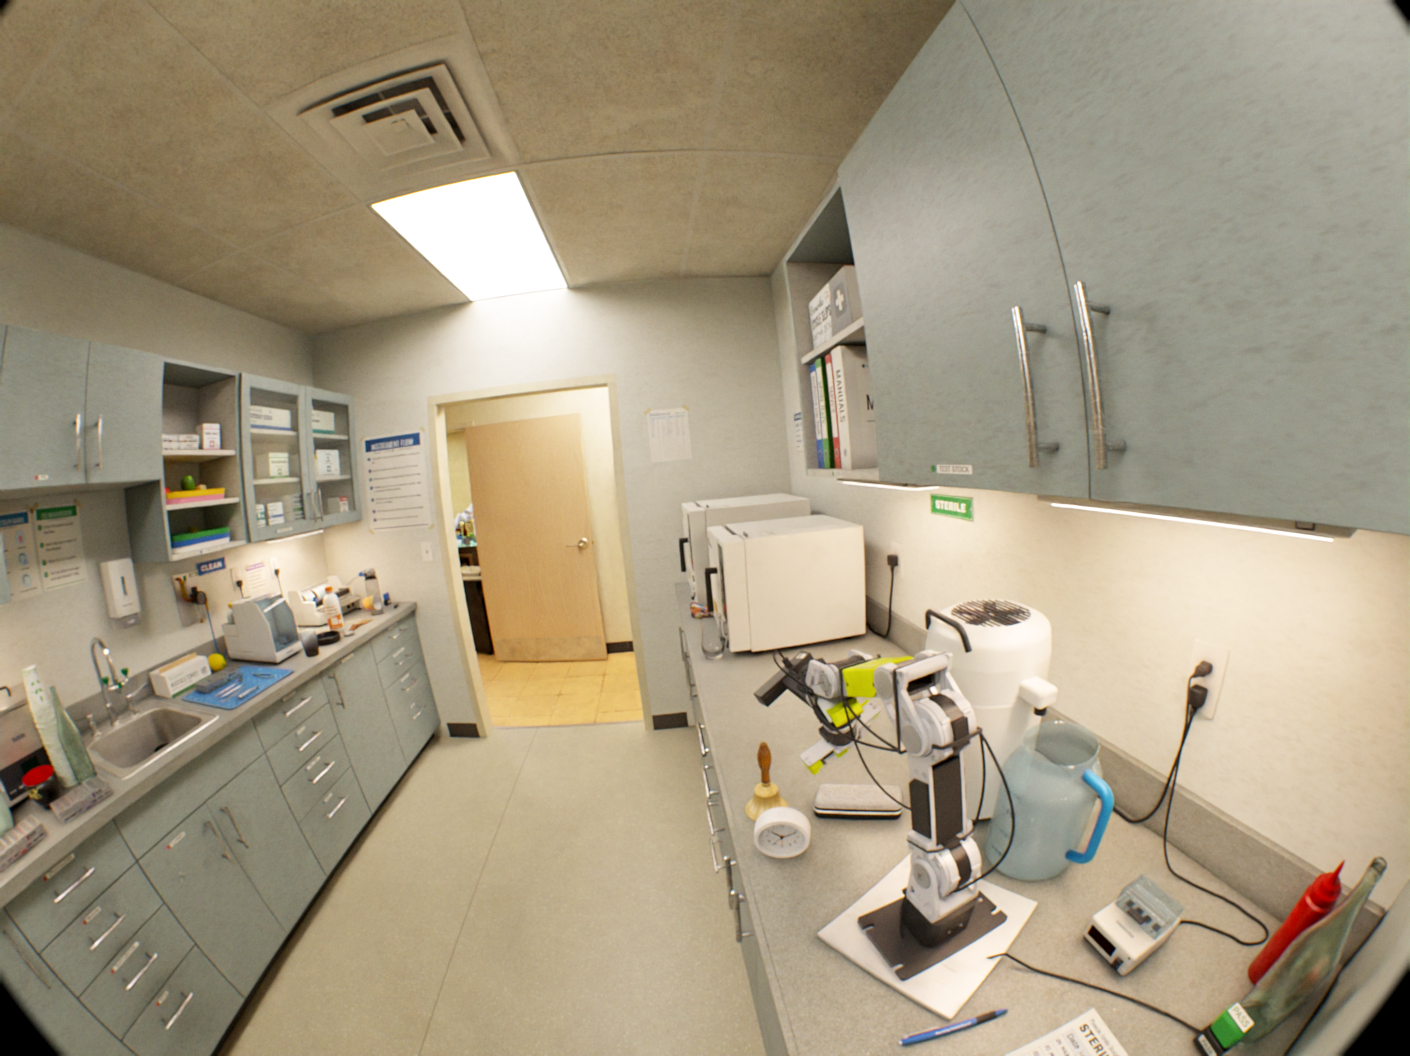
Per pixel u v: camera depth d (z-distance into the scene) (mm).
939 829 434
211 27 284
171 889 433
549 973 986
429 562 2462
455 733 2532
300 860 1017
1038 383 437
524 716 2840
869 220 749
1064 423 406
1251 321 175
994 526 979
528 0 612
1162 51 146
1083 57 227
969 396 569
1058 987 260
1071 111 276
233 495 1408
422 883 1312
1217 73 111
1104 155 263
